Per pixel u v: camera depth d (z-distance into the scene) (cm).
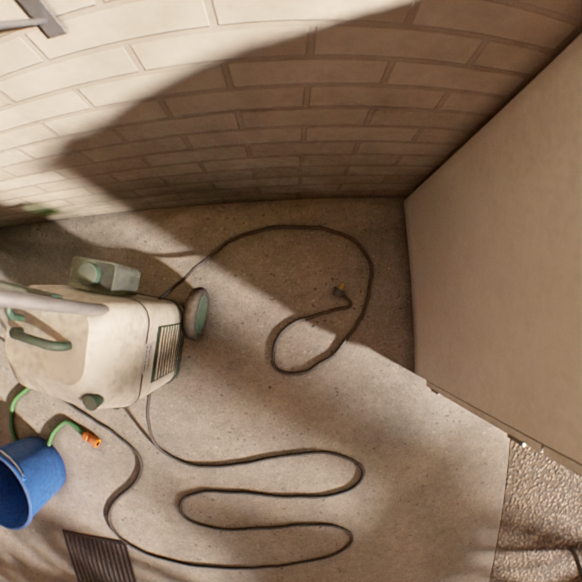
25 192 77.7
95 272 64.7
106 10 28.4
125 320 60.4
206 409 102.0
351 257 106.0
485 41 35.2
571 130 34.5
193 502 99.1
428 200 86.9
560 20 28.4
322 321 104.3
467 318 68.9
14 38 28.2
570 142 35.1
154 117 53.3
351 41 37.8
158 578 95.9
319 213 107.2
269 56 40.6
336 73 44.8
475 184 62.1
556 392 40.1
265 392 102.5
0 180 67.0
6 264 106.0
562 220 38.9
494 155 54.0
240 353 103.5
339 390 102.5
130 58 37.4
